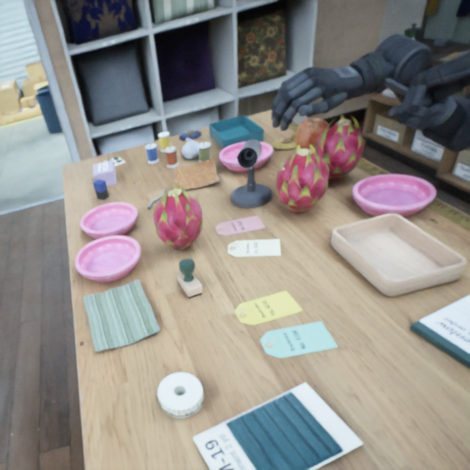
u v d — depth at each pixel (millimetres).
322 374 465
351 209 709
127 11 2190
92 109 2508
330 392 445
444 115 777
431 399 416
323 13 2629
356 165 756
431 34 2340
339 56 2820
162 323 583
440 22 2265
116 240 745
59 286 2251
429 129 807
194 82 2590
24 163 4019
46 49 2469
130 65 2391
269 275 617
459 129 812
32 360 1841
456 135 820
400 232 619
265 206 774
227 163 903
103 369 538
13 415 1620
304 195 672
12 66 5918
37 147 4344
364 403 427
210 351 525
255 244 684
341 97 650
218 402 464
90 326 597
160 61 2518
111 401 495
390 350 471
